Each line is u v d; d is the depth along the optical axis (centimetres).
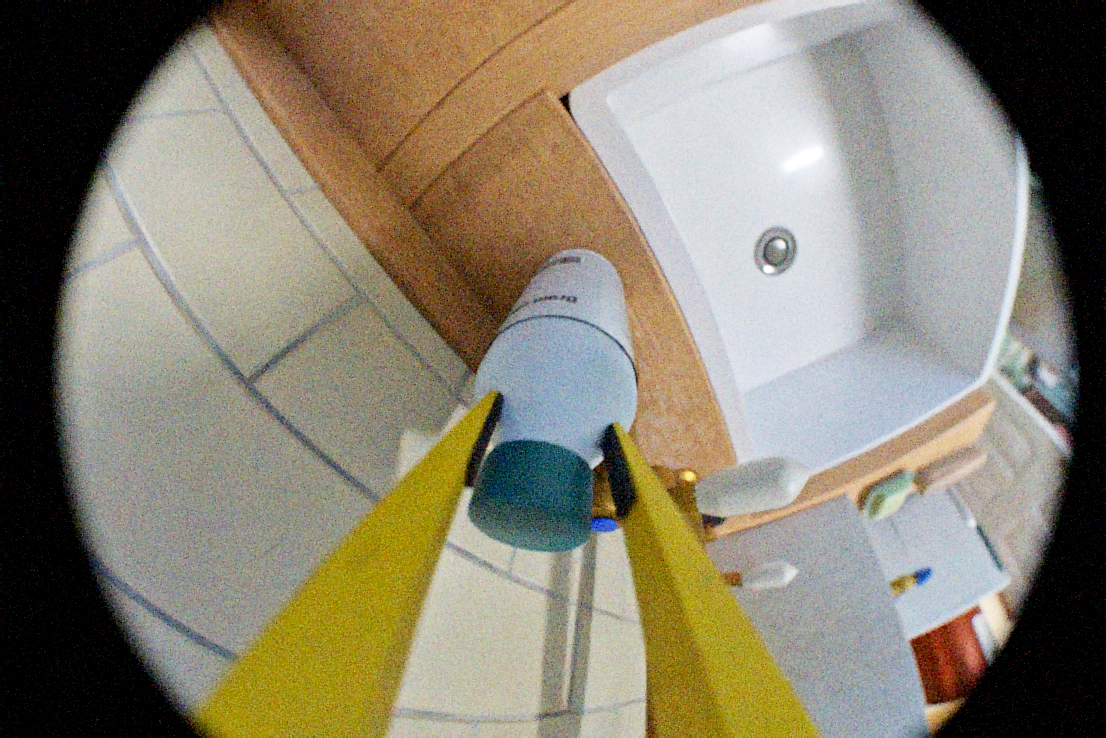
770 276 38.9
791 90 21.9
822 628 21.1
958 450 22.9
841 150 24.5
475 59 10.7
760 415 47.5
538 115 12.8
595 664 14.9
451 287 18.0
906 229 27.0
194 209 5.2
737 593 31.8
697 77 18.4
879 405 32.3
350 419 10.1
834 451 33.9
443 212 16.7
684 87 20.7
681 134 29.3
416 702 6.3
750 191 32.1
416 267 15.6
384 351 12.8
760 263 37.9
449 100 12.2
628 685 16.3
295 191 9.9
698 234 37.3
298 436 7.9
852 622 19.0
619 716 13.6
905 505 32.7
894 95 14.9
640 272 18.0
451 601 10.2
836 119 22.1
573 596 16.7
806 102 22.2
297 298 9.3
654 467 22.4
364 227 12.9
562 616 15.0
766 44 13.0
